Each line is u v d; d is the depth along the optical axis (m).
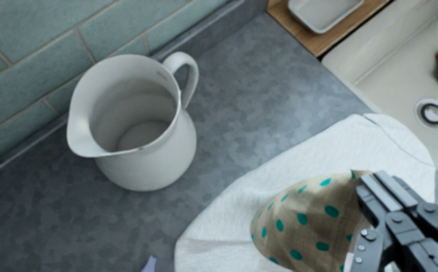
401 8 0.658
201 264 0.480
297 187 0.317
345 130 0.540
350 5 0.631
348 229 0.265
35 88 0.421
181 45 0.528
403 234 0.184
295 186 0.328
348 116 0.553
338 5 0.632
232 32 0.609
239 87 0.579
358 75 0.886
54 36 0.381
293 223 0.298
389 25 0.645
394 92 0.934
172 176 0.441
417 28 0.978
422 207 0.195
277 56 0.601
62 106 0.483
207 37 0.563
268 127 0.555
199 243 0.489
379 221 0.201
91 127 0.431
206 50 0.594
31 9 0.337
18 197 0.511
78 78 0.461
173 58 0.388
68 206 0.508
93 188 0.518
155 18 0.475
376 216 0.205
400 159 0.536
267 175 0.514
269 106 0.568
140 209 0.508
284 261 0.320
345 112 0.566
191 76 0.456
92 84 0.386
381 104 0.921
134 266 0.482
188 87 0.474
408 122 0.905
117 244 0.491
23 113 0.442
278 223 0.315
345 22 0.627
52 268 0.479
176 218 0.505
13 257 0.483
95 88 0.394
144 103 0.512
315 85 0.582
